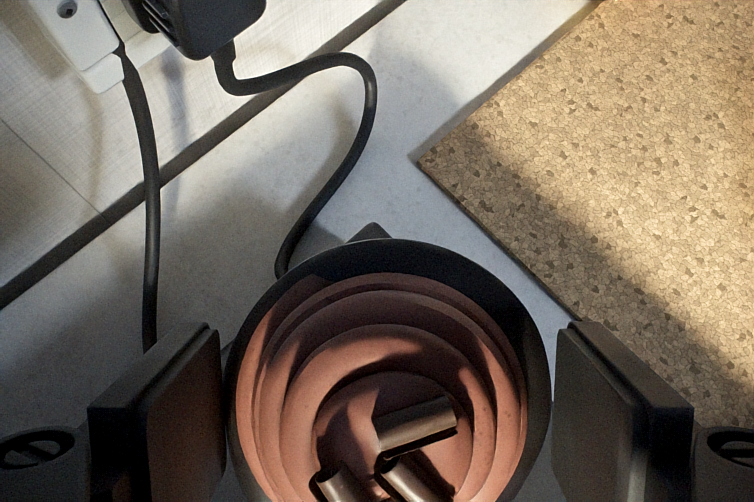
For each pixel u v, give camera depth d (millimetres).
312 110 307
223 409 122
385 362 101
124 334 270
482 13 328
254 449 120
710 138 304
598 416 95
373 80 286
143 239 284
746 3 330
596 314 275
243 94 223
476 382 102
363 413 97
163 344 105
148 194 246
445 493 97
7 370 264
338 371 100
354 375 101
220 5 169
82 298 275
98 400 83
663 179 297
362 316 105
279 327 115
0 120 214
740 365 271
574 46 318
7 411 259
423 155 297
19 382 263
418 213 292
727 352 272
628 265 283
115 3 179
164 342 106
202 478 108
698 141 304
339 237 287
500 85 315
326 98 309
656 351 271
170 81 263
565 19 328
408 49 319
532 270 281
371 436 97
